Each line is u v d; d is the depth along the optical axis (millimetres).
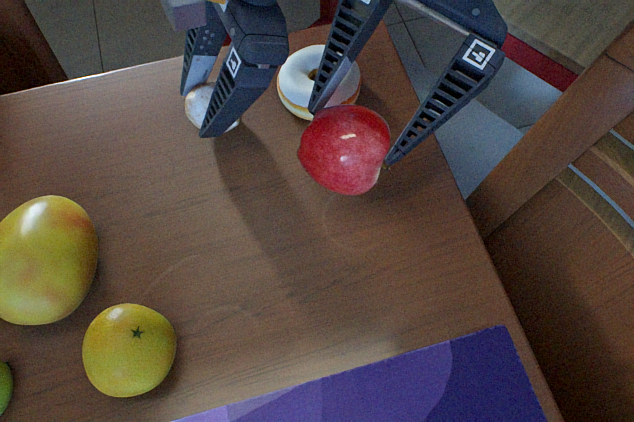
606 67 405
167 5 373
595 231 496
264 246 502
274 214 516
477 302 479
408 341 464
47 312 422
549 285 572
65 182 532
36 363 456
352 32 458
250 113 567
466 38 421
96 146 550
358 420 435
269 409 439
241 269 492
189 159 543
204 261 496
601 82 414
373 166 434
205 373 452
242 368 454
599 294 515
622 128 425
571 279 542
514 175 527
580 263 525
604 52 406
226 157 544
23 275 412
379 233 508
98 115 566
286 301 479
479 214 597
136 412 439
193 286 485
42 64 778
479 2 412
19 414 438
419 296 481
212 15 477
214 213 517
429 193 526
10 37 745
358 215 516
